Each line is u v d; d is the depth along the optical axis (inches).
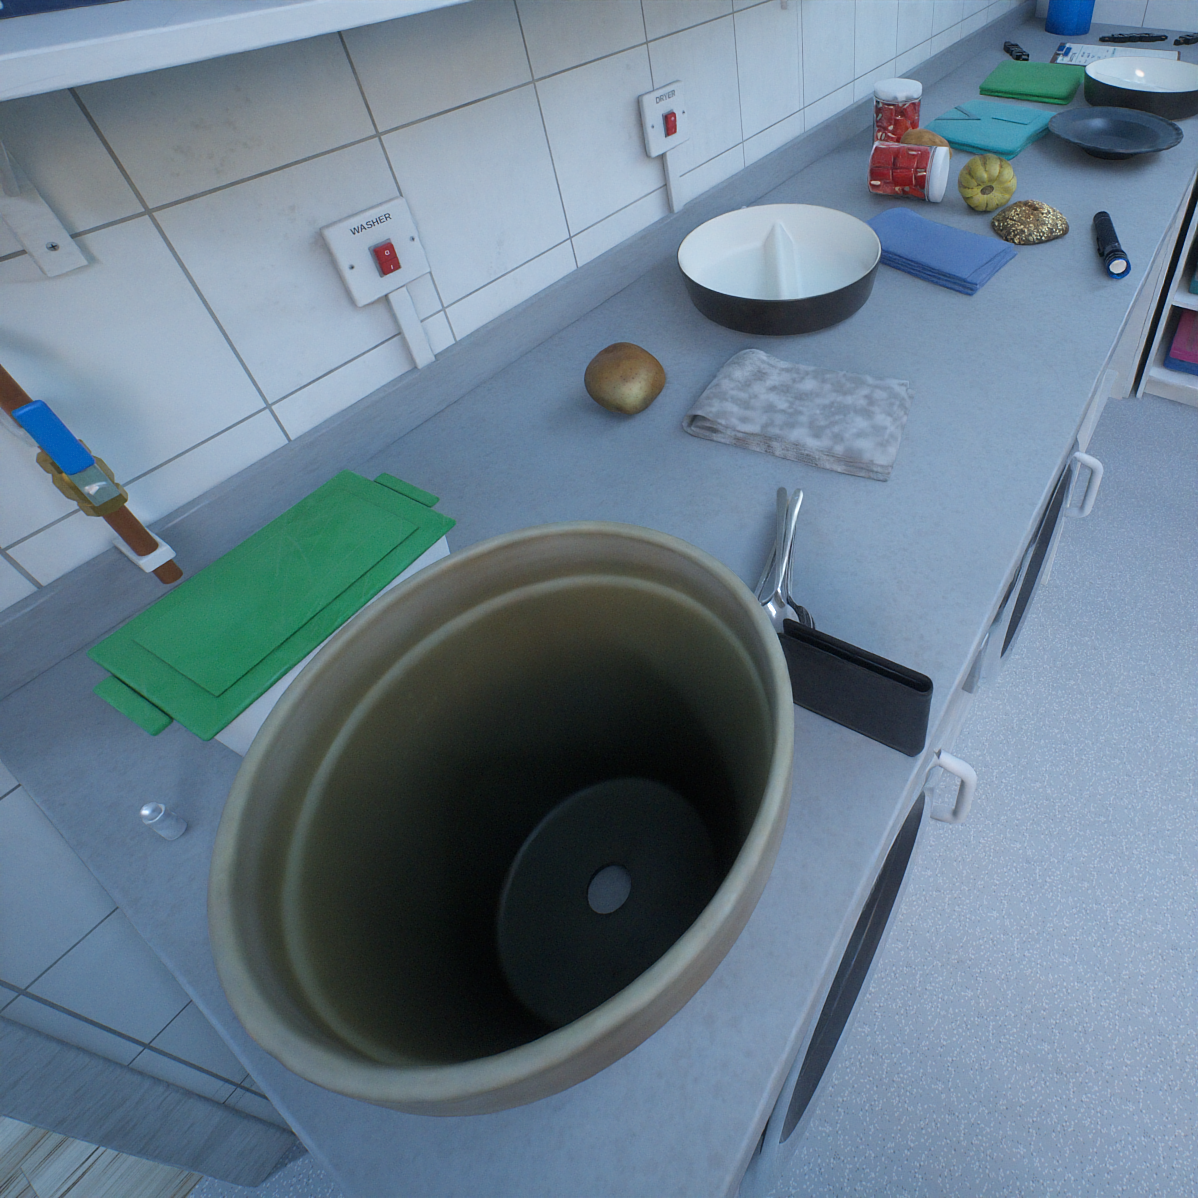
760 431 30.76
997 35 83.82
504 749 18.30
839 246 43.76
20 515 22.61
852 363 35.90
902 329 38.15
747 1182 25.26
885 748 21.14
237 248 25.39
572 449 31.42
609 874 18.73
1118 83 66.15
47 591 23.20
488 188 33.32
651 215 43.46
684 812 19.53
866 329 38.21
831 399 32.42
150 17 15.63
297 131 25.93
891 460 29.59
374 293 29.30
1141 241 45.29
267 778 12.98
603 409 33.49
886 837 19.36
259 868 12.21
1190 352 85.01
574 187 37.70
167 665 19.47
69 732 22.03
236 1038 16.44
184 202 23.74
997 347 36.72
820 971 17.09
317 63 25.85
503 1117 15.33
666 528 27.85
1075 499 76.09
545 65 33.99
